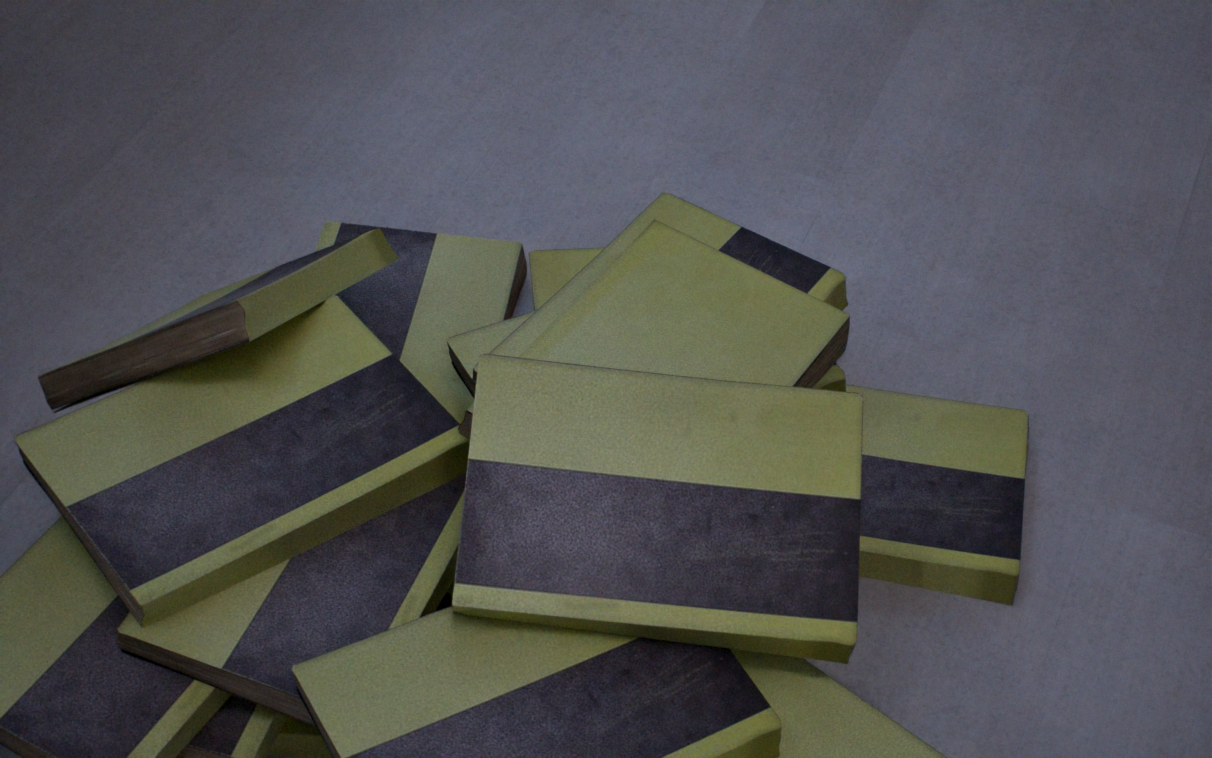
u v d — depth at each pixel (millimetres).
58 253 1057
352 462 839
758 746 771
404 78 1181
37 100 1153
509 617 786
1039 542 936
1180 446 985
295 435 846
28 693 781
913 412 971
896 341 1032
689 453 806
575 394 811
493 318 1008
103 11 1220
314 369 874
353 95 1168
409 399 867
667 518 795
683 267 927
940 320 1045
